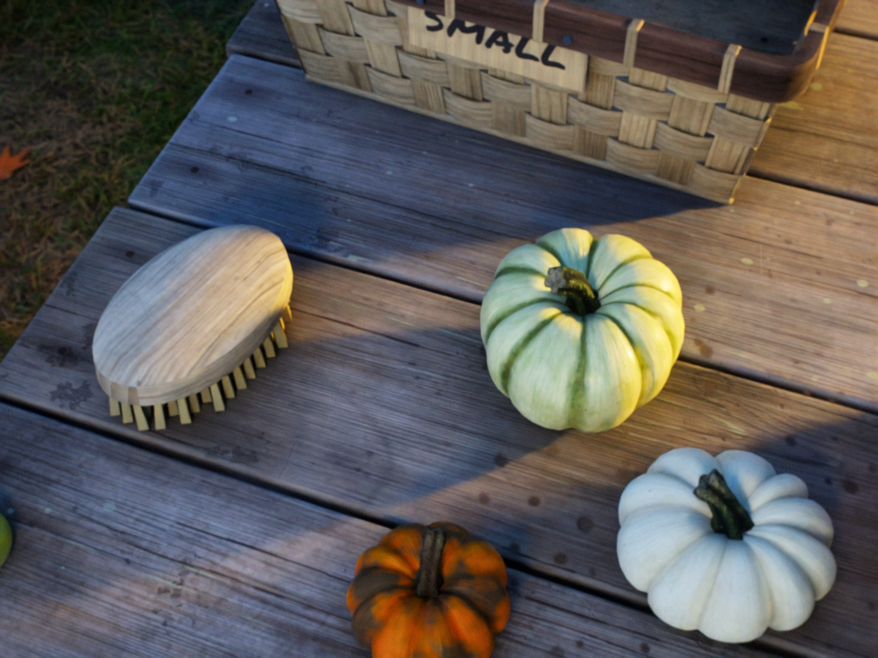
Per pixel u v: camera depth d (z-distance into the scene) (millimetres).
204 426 648
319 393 658
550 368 593
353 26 744
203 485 627
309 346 677
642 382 604
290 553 603
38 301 1770
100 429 655
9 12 2152
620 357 590
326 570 598
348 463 632
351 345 677
